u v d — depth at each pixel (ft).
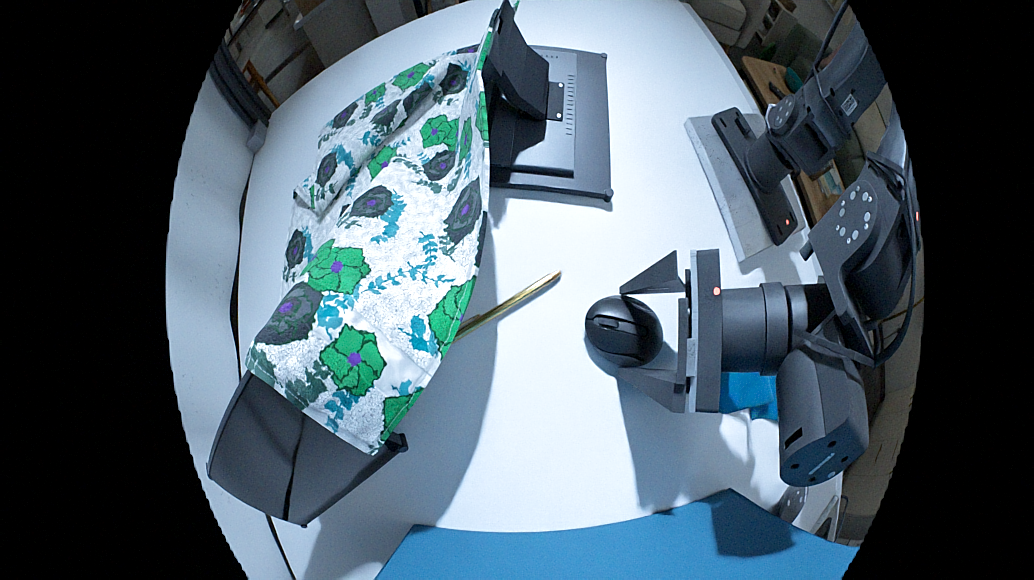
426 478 0.852
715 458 0.898
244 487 0.382
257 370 0.326
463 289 0.707
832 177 2.594
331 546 0.741
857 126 2.831
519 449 0.892
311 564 0.693
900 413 1.710
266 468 0.433
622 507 0.860
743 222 1.031
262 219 1.007
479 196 0.773
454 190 0.907
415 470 0.855
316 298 0.493
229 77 0.576
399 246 0.739
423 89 1.053
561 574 0.602
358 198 0.803
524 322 0.975
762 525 0.554
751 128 1.152
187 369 0.386
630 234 1.054
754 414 0.916
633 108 1.180
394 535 0.793
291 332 0.414
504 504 0.850
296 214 1.004
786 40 3.404
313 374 0.432
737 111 1.125
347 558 0.740
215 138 0.643
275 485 0.476
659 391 0.677
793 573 0.295
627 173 1.106
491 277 1.000
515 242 1.028
